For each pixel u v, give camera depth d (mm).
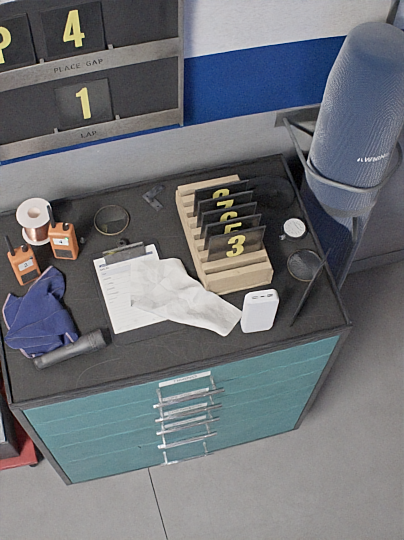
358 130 1604
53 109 1591
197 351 1613
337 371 2643
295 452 2489
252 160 1865
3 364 1577
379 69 1451
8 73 1430
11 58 1409
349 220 1922
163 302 1649
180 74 1578
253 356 1630
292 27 1583
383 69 1448
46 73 1463
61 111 1595
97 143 1771
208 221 1600
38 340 1602
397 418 2551
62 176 1846
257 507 2389
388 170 2243
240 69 1669
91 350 1580
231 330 1640
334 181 1771
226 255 1634
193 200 1723
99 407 1664
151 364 1596
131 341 1619
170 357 1605
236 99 1762
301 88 1786
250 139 1922
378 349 2688
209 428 1988
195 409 1746
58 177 1845
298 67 1712
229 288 1673
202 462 2468
